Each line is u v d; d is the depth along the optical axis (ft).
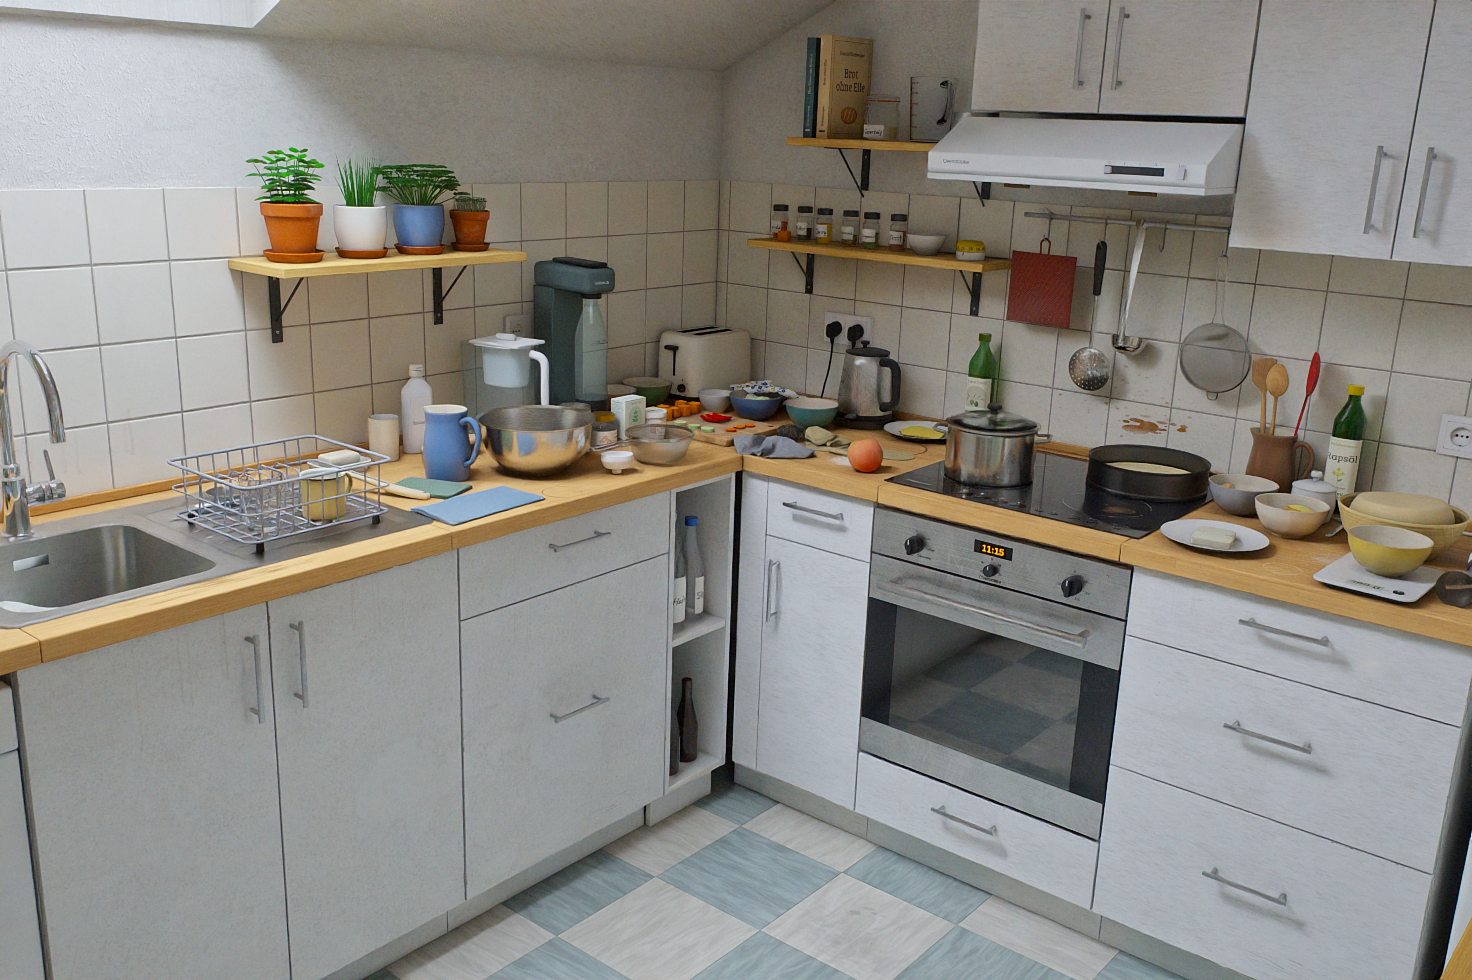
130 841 6.900
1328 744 7.817
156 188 8.288
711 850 10.262
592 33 10.309
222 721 7.179
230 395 8.955
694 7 10.425
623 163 11.400
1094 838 8.941
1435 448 8.938
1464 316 8.679
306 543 7.798
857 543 9.741
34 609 7.403
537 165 10.660
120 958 6.993
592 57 10.804
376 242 9.039
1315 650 7.760
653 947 9.042
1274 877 8.186
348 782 7.931
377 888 8.278
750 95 12.014
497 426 9.650
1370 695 7.611
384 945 8.695
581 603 9.206
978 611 8.953
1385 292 8.951
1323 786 7.884
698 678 10.887
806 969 8.869
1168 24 8.514
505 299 10.654
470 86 10.000
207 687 7.066
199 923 7.325
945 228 10.980
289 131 8.927
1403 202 7.848
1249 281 9.502
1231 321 9.636
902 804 9.937
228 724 7.211
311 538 7.874
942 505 9.128
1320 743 7.846
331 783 7.834
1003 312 10.787
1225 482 9.267
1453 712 7.346
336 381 9.578
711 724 10.892
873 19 11.063
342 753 7.853
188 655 6.942
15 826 6.439
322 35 8.919
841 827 10.641
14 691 6.335
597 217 11.261
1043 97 9.140
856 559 9.798
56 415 7.056
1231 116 8.433
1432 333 8.817
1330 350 9.243
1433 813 7.516
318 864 7.881
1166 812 8.566
